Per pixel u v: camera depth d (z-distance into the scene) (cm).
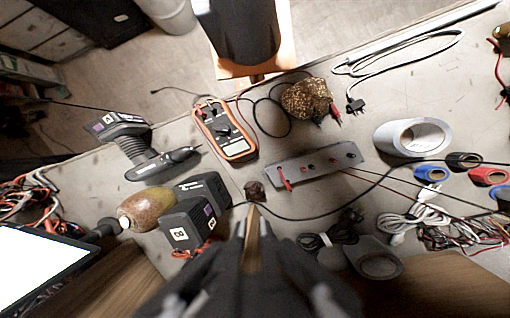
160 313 6.0
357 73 25.4
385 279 26.8
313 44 95.1
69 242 24.4
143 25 99.0
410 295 24.6
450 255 28.2
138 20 95.2
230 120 24.8
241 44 35.3
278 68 42.8
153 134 31.0
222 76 44.7
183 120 29.8
